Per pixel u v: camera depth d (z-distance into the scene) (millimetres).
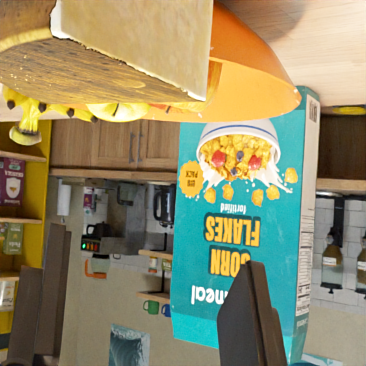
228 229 742
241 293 186
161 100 271
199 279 761
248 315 177
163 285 4026
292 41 535
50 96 287
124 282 4294
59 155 3971
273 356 166
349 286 3184
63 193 4189
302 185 696
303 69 630
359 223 3173
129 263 4256
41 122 3929
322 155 3322
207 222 760
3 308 3810
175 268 783
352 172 3201
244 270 186
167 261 3869
